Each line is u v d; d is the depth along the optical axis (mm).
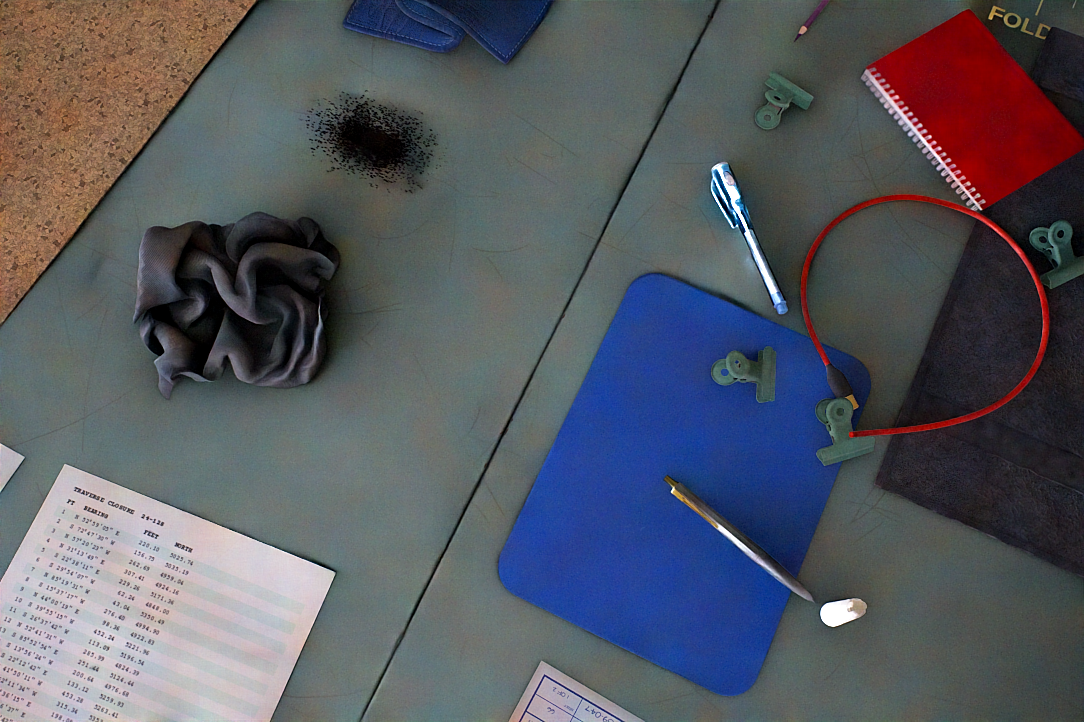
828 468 781
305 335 785
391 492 777
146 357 807
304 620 749
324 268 809
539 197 848
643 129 867
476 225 841
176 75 877
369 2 895
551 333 815
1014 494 775
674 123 869
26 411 794
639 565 759
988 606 755
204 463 783
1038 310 817
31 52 882
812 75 883
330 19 896
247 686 735
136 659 740
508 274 829
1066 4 904
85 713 730
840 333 816
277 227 811
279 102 873
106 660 740
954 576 761
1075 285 824
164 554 762
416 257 832
